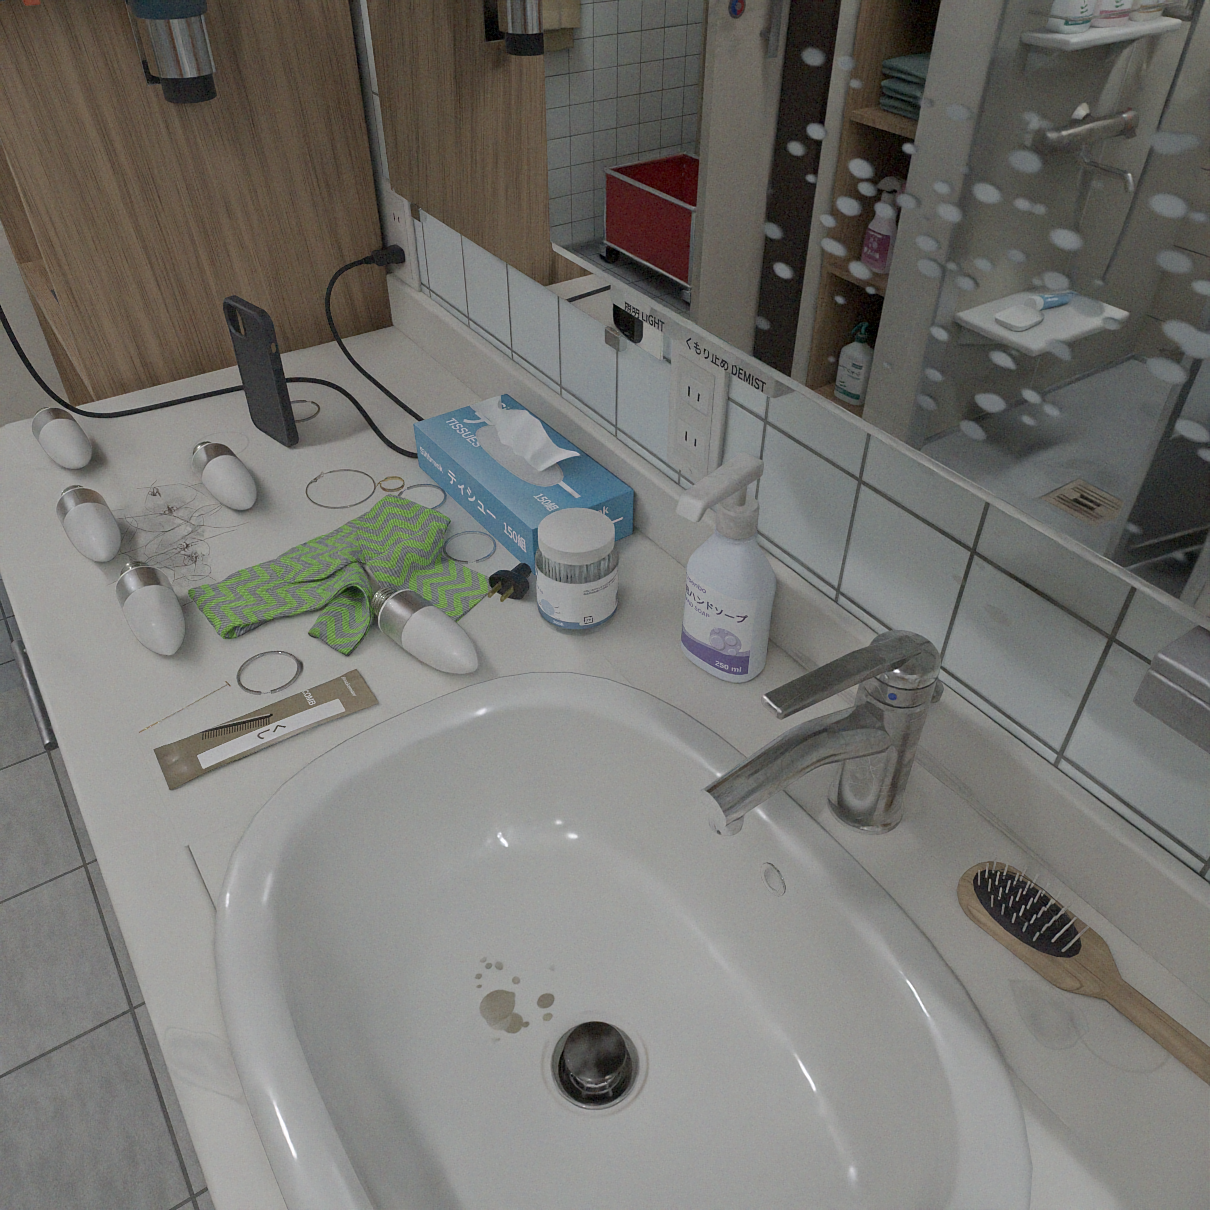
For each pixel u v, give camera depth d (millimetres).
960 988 583
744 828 696
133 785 716
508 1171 628
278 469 1043
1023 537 597
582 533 802
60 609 867
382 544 927
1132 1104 546
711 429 812
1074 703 610
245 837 665
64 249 1076
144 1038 1412
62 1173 1276
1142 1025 574
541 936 755
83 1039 1411
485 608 870
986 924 621
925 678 598
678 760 732
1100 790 618
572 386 996
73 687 793
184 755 730
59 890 1599
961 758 691
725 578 741
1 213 1433
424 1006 710
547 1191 619
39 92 990
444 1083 669
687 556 899
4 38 952
